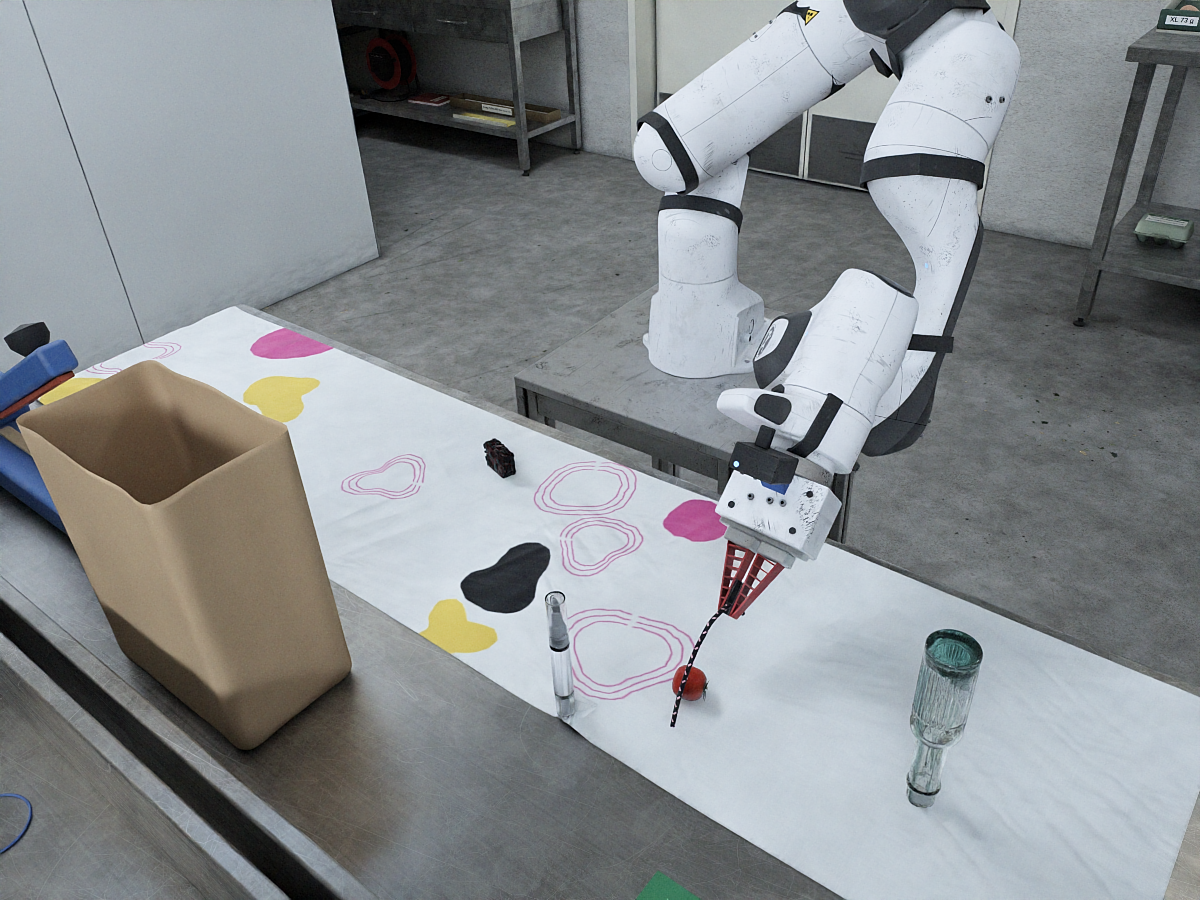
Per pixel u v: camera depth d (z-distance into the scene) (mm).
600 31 4443
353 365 1383
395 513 1086
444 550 1028
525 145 4470
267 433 768
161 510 670
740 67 1131
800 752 791
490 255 3761
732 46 4224
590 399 1339
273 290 3454
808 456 824
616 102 4576
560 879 708
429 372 2997
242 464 715
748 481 843
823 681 853
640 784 773
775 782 768
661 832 736
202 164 3090
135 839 752
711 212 1269
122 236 2958
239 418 792
